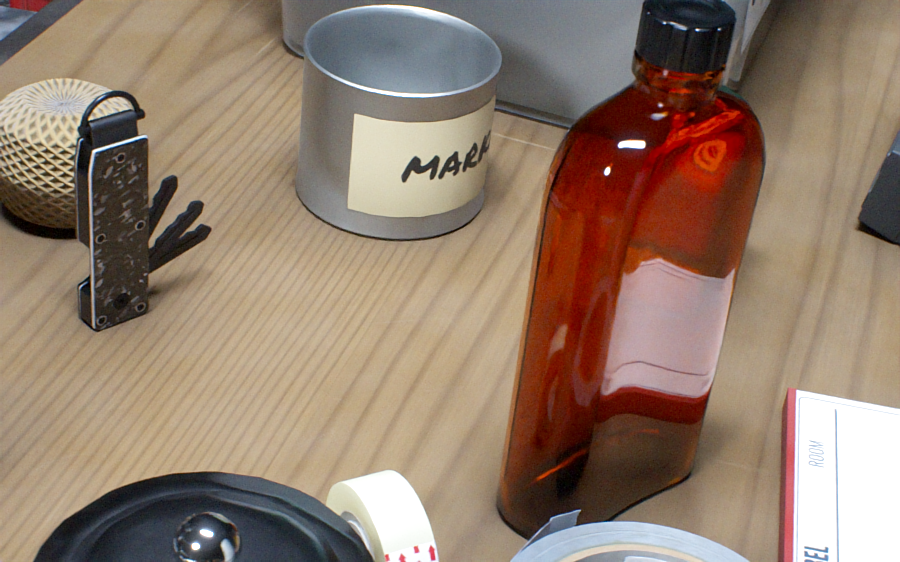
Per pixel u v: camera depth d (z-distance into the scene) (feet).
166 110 2.964
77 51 3.110
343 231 2.701
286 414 2.306
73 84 2.609
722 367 2.502
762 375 2.496
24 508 2.101
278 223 2.700
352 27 2.783
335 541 1.386
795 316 2.635
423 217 2.680
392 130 2.579
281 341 2.442
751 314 2.627
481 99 2.626
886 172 2.785
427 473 2.235
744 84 3.287
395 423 2.314
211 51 3.167
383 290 2.576
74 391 2.299
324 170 2.670
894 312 2.674
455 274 2.633
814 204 2.930
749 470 2.310
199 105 2.991
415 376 2.406
